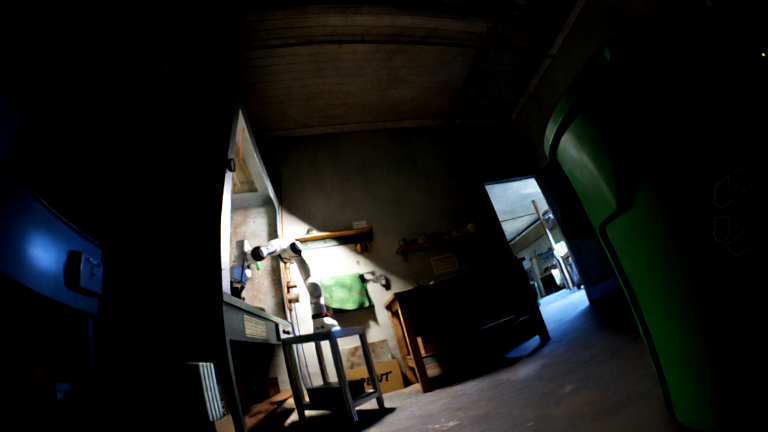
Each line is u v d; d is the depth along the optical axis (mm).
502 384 1414
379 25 2750
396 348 2479
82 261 460
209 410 549
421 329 2641
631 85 443
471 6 2314
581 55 3186
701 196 338
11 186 204
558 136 663
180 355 1254
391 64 3228
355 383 1577
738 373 196
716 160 319
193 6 1849
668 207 395
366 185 3459
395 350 2466
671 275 384
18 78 320
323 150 3601
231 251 2415
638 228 465
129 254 863
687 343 326
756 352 180
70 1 561
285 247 1945
